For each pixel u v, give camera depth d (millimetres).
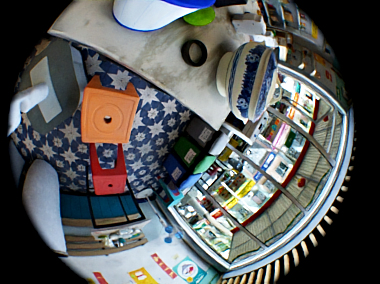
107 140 425
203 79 227
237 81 168
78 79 286
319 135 858
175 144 1522
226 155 1630
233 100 206
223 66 217
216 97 299
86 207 696
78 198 695
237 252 1030
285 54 673
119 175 592
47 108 175
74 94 288
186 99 233
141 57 123
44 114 167
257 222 1551
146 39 106
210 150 1138
